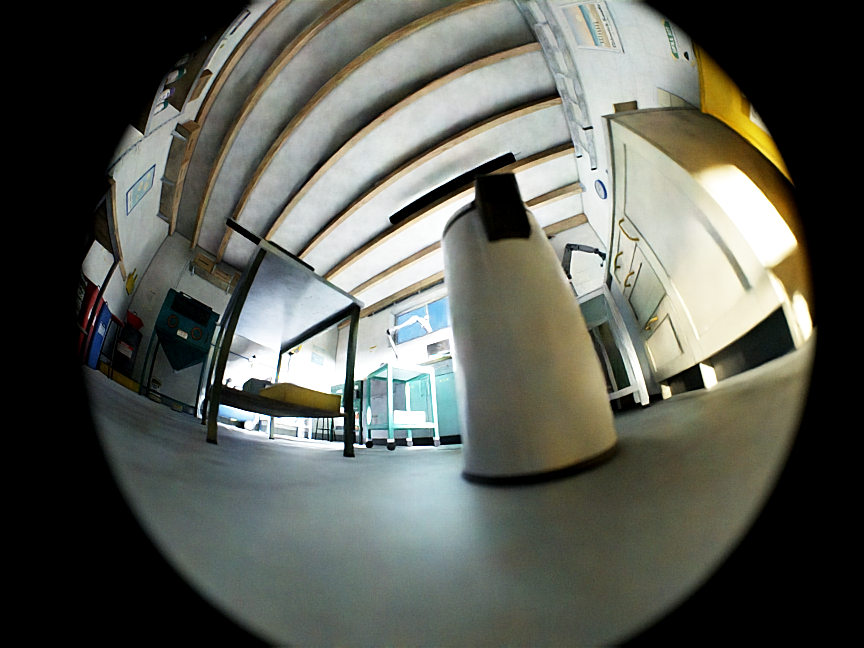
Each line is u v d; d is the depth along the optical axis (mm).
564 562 69
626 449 280
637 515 83
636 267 802
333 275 3216
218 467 206
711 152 193
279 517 129
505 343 392
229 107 810
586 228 2628
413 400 2319
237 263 2700
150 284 1220
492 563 89
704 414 202
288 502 179
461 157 2017
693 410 272
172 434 244
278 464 417
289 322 1375
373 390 2674
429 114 1569
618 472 192
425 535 145
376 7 493
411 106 1475
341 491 286
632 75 414
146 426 154
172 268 1615
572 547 83
